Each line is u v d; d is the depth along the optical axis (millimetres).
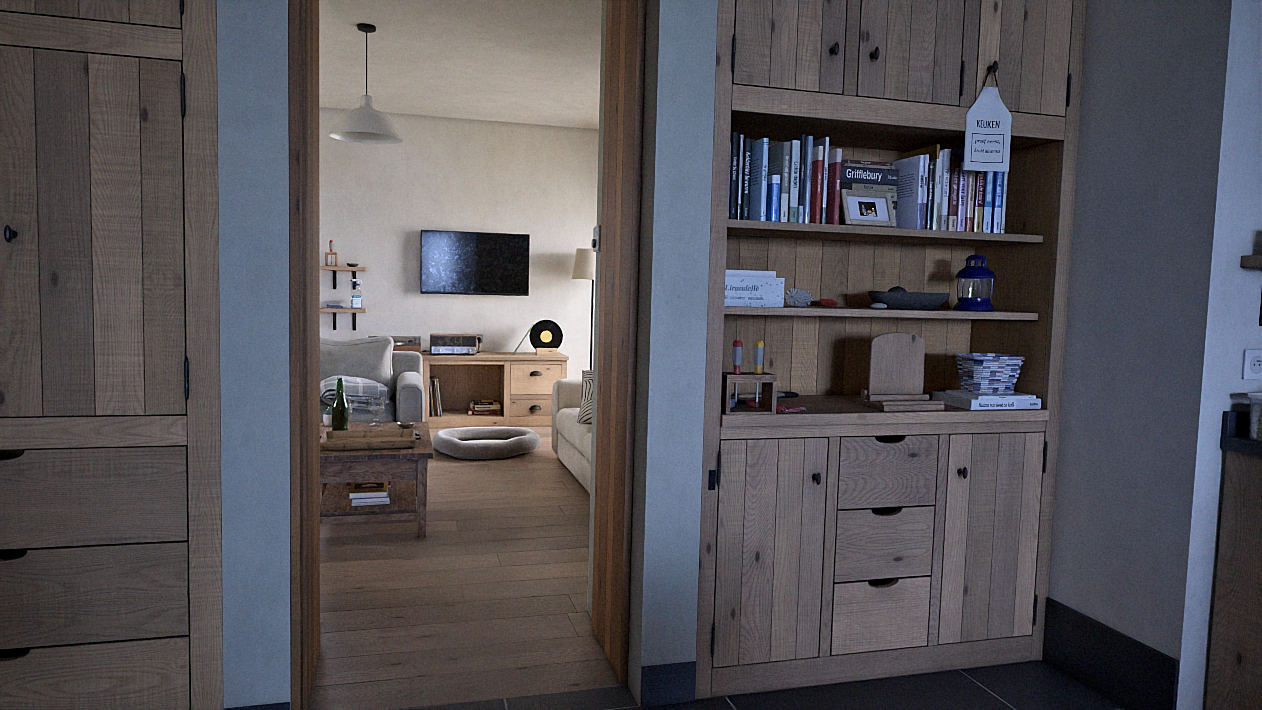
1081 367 2704
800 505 2551
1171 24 2394
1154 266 2443
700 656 2501
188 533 2103
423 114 7157
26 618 2011
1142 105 2487
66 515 2017
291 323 2121
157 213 2018
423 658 2729
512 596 3291
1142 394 2480
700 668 2504
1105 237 2615
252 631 2152
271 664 2171
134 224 2007
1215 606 2350
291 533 2161
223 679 2143
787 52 2423
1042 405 2790
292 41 2070
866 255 3000
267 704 2173
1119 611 2555
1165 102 2411
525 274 7466
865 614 2644
